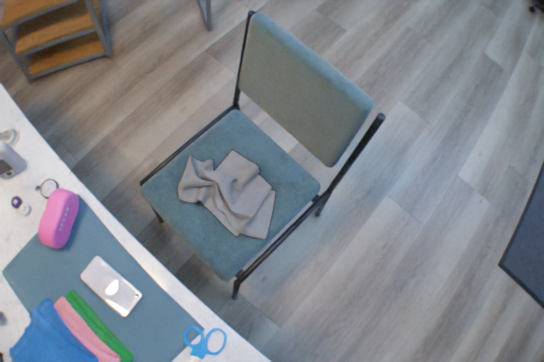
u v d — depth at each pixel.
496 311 1.551
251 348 0.750
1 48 1.875
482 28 2.202
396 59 2.016
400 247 1.636
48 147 0.873
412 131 1.855
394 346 1.477
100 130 1.727
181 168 1.201
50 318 0.710
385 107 1.892
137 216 1.596
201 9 2.022
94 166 1.660
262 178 1.207
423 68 2.012
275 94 1.068
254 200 1.161
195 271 1.534
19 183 0.832
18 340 0.693
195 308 0.771
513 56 2.145
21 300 0.731
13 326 0.707
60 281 0.760
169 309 0.764
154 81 1.844
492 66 2.083
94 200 0.836
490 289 1.589
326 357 1.446
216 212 1.156
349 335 1.485
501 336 1.507
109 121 1.747
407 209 1.703
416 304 1.548
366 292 1.554
